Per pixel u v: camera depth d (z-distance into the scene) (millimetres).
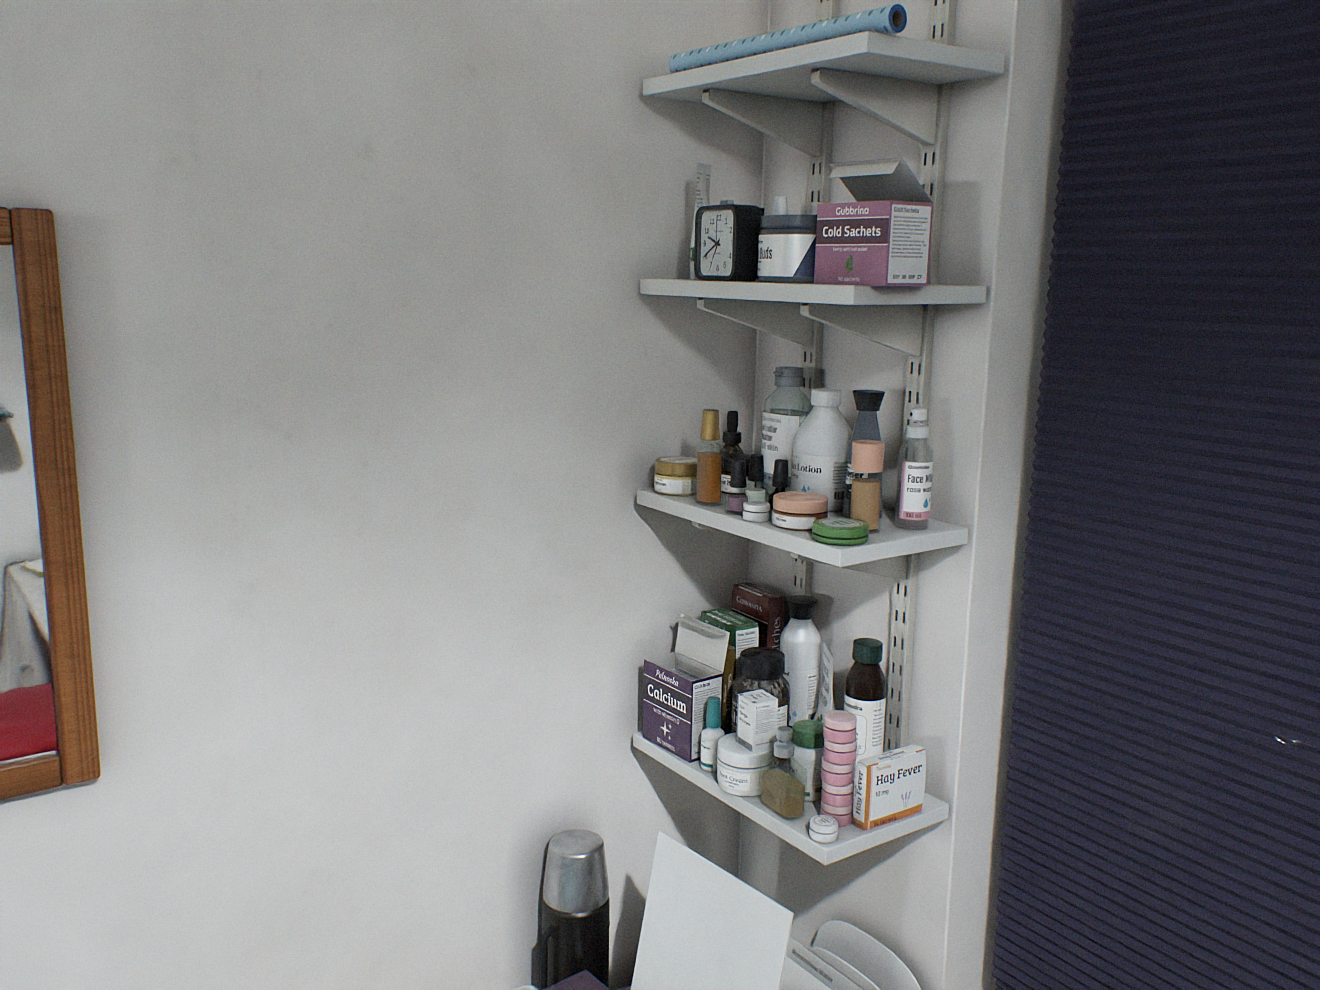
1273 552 1017
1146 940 1163
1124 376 1121
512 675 1377
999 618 1294
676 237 1405
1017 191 1187
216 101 1080
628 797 1514
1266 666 1036
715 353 1470
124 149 1043
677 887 1271
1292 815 1029
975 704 1296
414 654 1296
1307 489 992
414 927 1359
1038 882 1265
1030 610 1238
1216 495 1054
